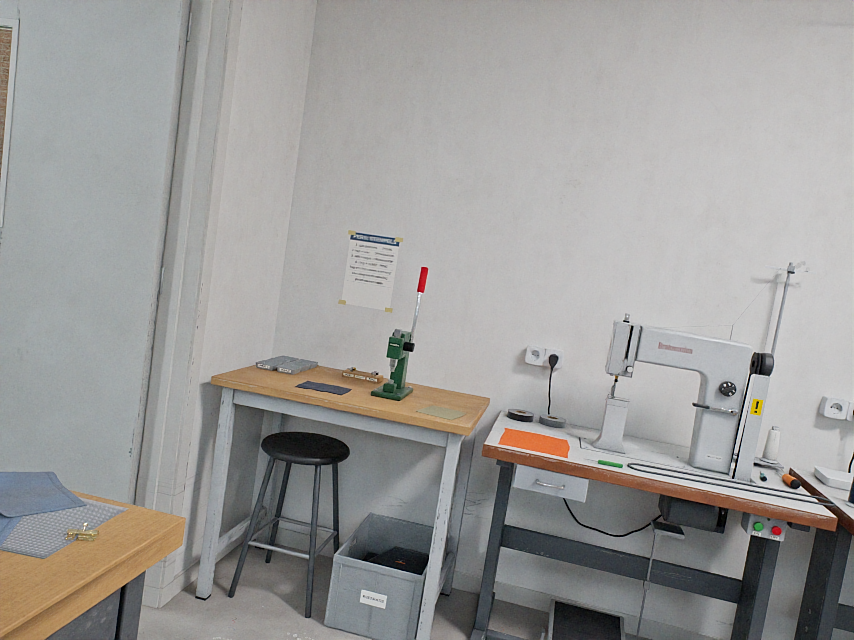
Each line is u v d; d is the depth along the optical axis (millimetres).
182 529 896
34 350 2231
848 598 2398
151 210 2113
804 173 2344
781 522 1914
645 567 2328
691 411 2469
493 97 2552
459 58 2570
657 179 2446
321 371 2619
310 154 2720
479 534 2666
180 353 2173
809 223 2350
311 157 2720
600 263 2505
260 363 2483
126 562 784
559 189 2521
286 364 2538
